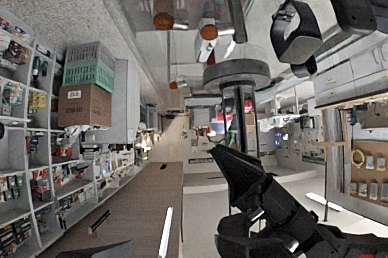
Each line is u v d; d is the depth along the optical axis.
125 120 2.142
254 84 0.368
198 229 3.000
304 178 5.545
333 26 1.410
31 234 1.055
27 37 1.091
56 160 1.819
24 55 1.120
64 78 1.591
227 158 0.240
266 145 8.661
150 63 2.417
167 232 1.833
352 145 1.681
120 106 2.149
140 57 2.191
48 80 1.496
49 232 1.357
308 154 6.117
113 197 3.134
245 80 0.355
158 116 7.326
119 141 2.118
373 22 0.091
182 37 1.792
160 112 7.327
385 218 1.203
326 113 2.310
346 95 1.358
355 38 0.231
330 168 2.225
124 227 1.971
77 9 1.106
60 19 1.162
